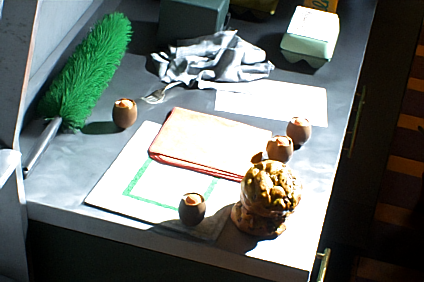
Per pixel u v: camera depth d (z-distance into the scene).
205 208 1.748
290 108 2.136
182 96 2.119
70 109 1.942
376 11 2.818
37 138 1.878
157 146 1.935
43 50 2.012
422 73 4.287
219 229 1.767
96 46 2.078
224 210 1.813
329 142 2.051
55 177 1.833
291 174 1.749
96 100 2.001
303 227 1.811
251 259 1.728
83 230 1.772
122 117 1.964
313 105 2.159
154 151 1.921
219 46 2.221
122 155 1.909
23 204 1.732
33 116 1.982
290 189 1.731
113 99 2.074
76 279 1.822
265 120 2.086
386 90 2.915
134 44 2.273
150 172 1.877
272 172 1.743
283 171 1.747
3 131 1.659
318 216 1.844
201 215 1.743
